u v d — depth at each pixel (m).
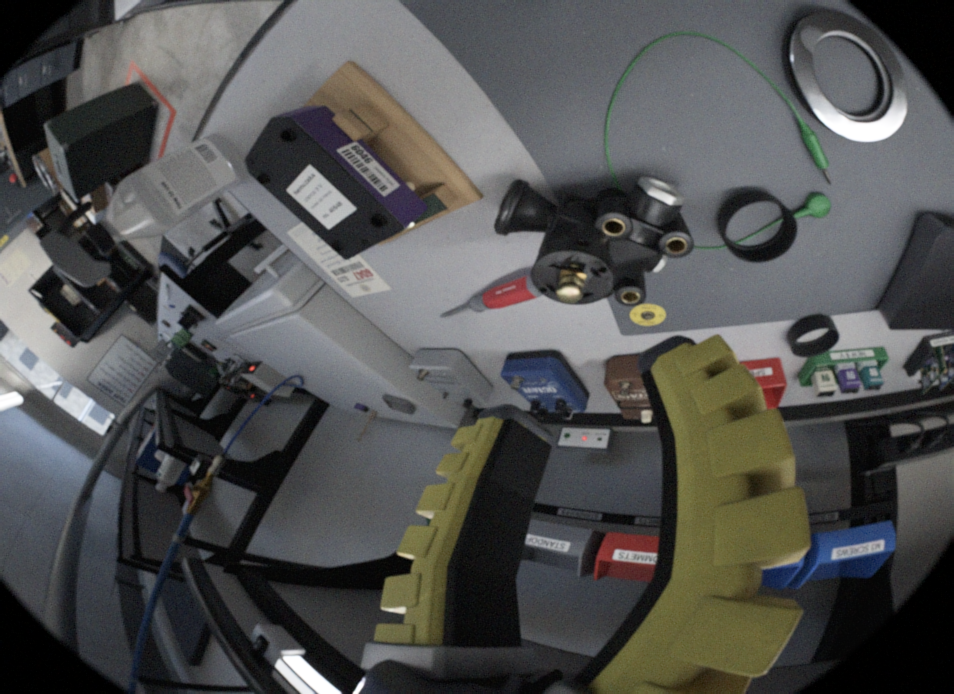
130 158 1.007
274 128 0.147
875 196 0.080
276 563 0.509
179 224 1.786
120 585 0.507
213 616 0.115
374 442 0.963
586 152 0.176
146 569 0.383
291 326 0.513
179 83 0.693
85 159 0.648
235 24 0.456
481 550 0.052
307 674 0.080
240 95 0.181
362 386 0.675
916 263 0.072
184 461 0.644
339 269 0.385
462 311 0.384
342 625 0.201
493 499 0.063
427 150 0.204
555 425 0.541
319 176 0.178
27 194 0.789
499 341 0.416
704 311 0.252
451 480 0.071
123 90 0.580
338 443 1.045
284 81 0.167
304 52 0.141
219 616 0.118
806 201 0.122
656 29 0.080
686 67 0.095
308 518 0.814
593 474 0.565
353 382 0.672
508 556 0.054
